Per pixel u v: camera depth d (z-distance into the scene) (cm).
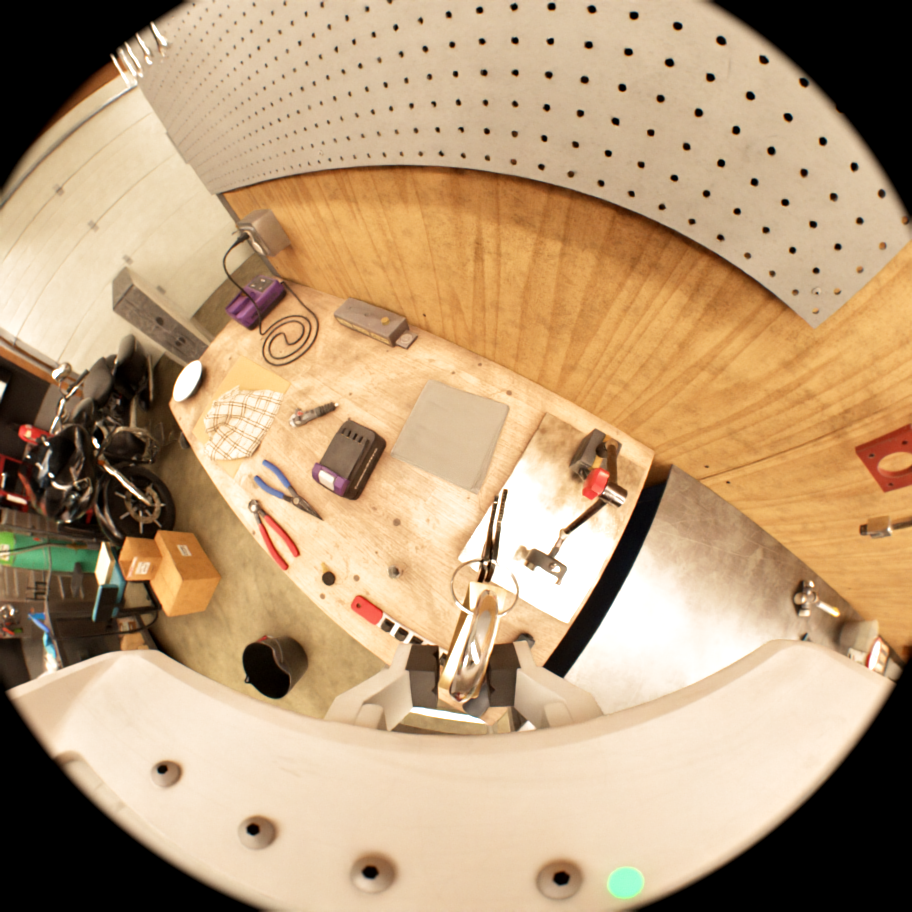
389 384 51.9
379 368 53.5
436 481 44.6
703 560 33.8
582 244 21.5
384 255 39.9
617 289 23.4
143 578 93.6
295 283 69.1
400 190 26.1
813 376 12.4
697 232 12.1
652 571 35.1
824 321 8.9
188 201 149.4
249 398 53.7
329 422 50.7
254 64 9.1
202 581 113.9
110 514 88.3
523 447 44.9
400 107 14.1
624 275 21.4
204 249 199.0
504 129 13.4
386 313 53.3
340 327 59.1
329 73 11.1
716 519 35.7
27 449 83.9
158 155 90.8
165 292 186.2
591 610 43.3
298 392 54.2
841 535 16.5
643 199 12.9
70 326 103.8
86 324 119.5
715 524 35.4
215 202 174.6
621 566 43.7
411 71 10.4
